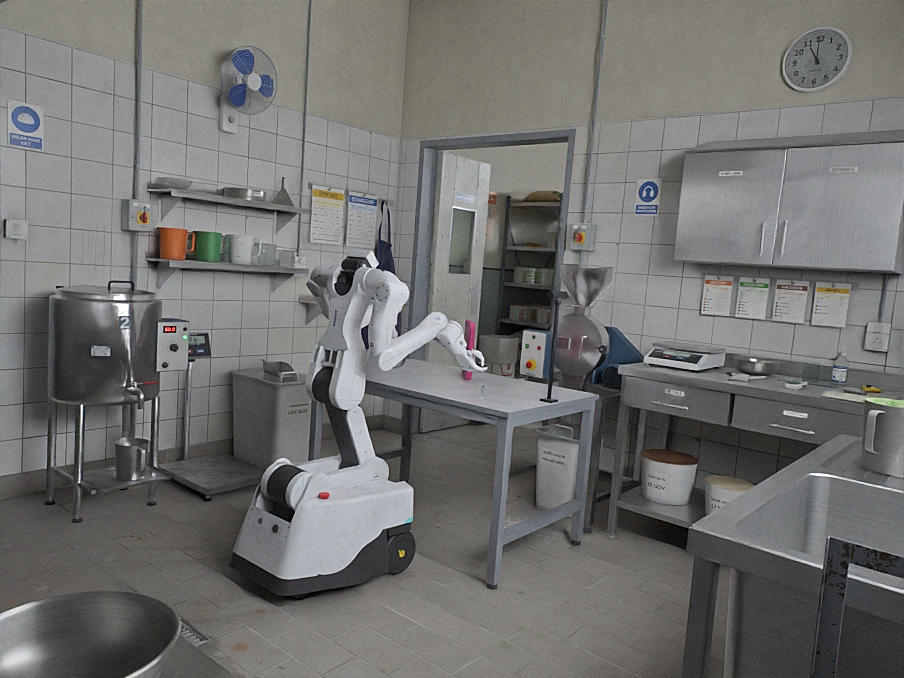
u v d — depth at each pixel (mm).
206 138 4037
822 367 3442
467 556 3173
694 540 1220
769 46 3573
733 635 1237
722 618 2782
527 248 6198
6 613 719
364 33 4837
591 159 4170
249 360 4442
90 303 3144
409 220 5191
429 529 3455
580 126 4261
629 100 4058
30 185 3385
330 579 2638
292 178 4522
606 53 4142
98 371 3185
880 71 3276
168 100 3843
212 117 4049
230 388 4361
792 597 1164
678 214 3583
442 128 4963
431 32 5001
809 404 2901
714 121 3752
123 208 3700
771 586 1184
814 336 3475
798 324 3519
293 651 2316
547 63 4399
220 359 4282
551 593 2871
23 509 3351
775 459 3608
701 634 1224
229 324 4299
